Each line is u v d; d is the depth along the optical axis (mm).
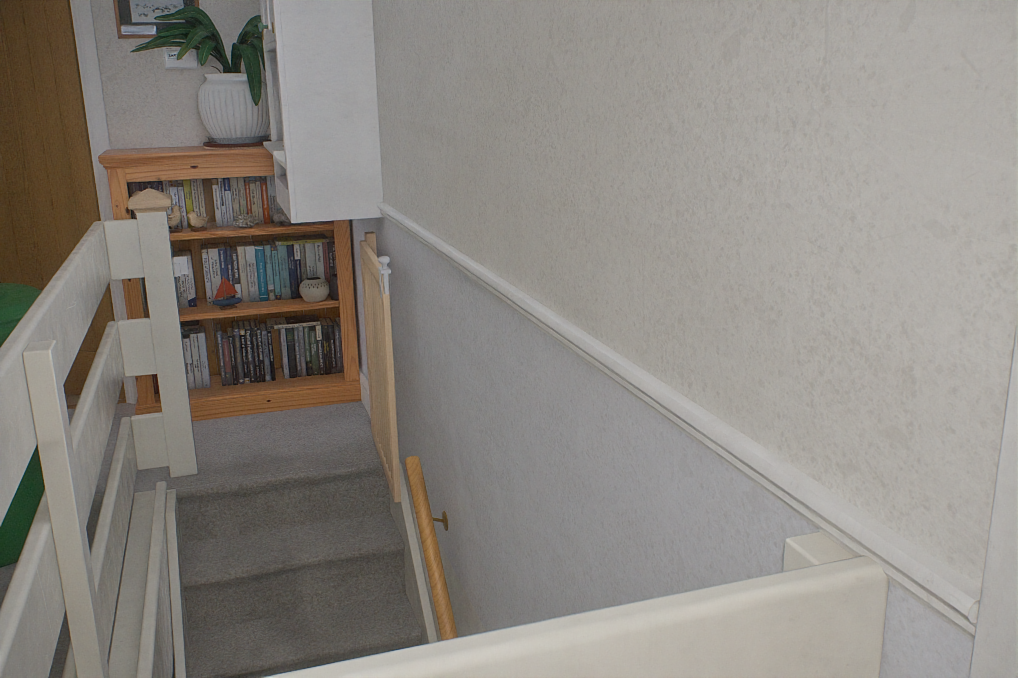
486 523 2174
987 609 692
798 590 784
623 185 1265
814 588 788
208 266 3762
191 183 3665
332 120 2918
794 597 783
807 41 854
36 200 3843
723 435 1038
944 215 716
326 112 2906
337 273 3784
